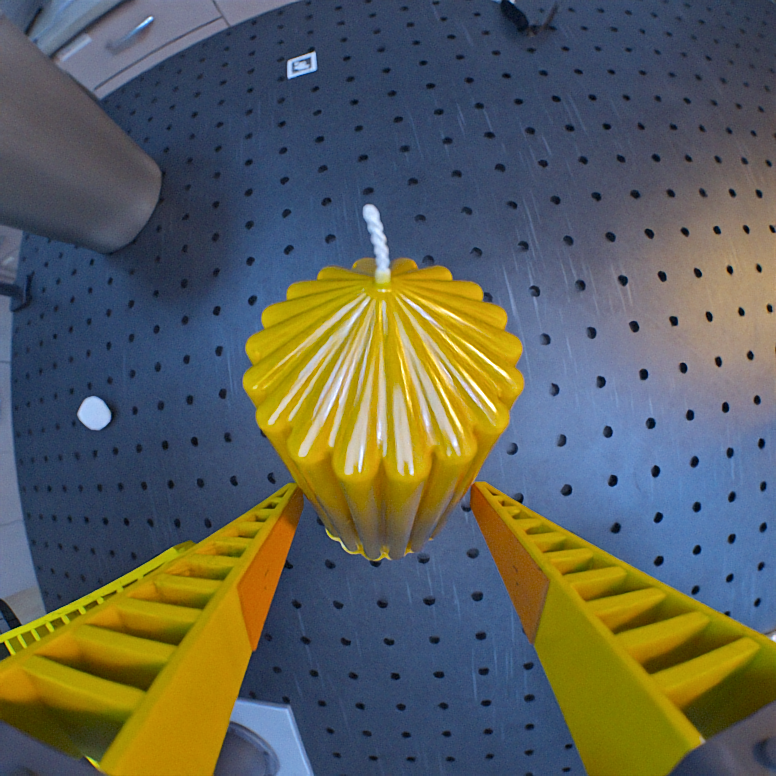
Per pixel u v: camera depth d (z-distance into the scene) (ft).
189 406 1.266
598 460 1.014
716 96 0.942
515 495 1.092
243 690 1.187
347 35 1.247
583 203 1.050
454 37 1.170
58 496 1.409
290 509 0.322
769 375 0.901
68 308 1.442
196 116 1.362
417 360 0.197
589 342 1.035
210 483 1.237
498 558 0.282
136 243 1.369
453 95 1.146
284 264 1.222
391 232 1.160
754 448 0.904
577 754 0.940
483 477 1.075
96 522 1.349
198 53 1.412
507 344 0.234
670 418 0.975
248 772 0.975
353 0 1.259
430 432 0.200
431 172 1.146
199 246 1.297
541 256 1.071
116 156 1.053
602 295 1.032
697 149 0.967
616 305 1.022
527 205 1.084
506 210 1.096
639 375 1.036
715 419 0.942
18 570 3.690
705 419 0.949
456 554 1.077
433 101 1.158
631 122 1.020
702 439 0.948
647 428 1.017
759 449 0.899
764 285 0.912
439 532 0.471
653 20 0.992
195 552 0.218
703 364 0.958
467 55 1.143
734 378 0.932
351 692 1.110
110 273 1.391
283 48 1.304
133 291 1.353
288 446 0.201
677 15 0.965
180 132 1.373
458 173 1.149
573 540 0.236
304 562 1.161
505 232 1.094
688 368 0.968
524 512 0.297
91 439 1.366
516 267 1.084
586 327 1.038
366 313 0.198
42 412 1.453
